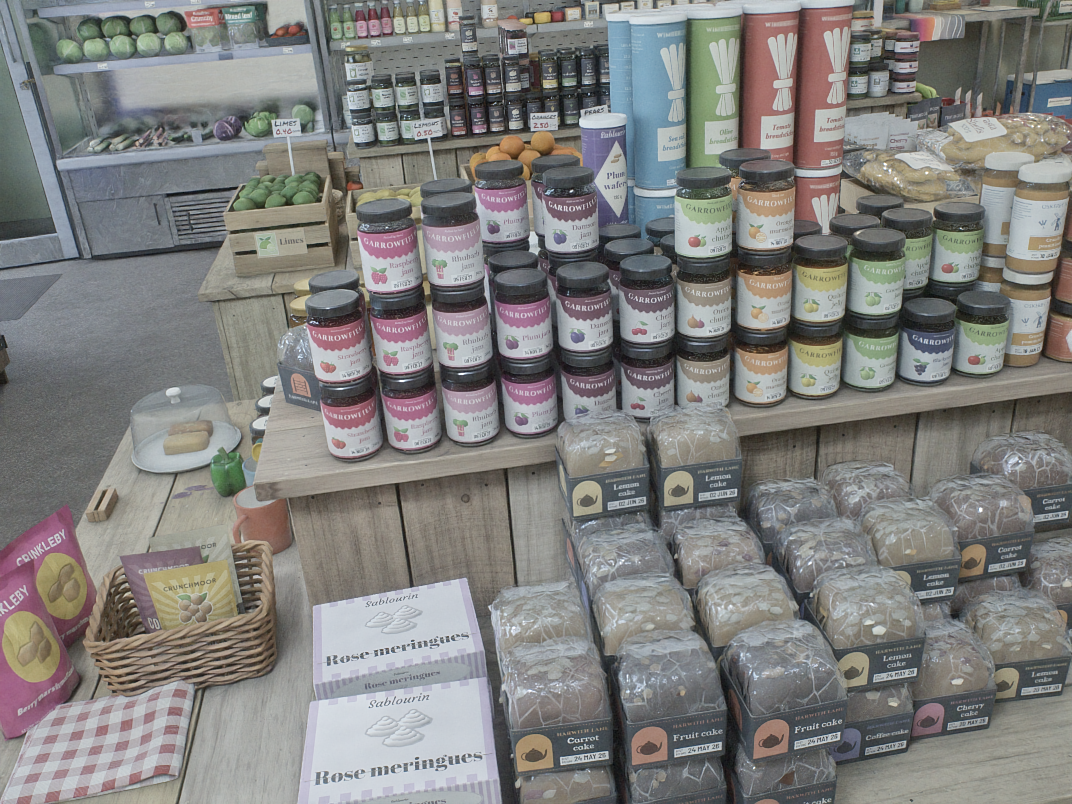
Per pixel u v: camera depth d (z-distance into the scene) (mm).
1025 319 1317
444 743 1014
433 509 1294
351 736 1033
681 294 1225
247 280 2942
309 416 1370
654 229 1349
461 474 1279
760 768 983
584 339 1210
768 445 1332
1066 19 6177
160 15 5504
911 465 1392
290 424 1351
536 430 1253
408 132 3173
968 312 1300
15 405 3774
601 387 1242
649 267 1198
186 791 1147
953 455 1387
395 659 1139
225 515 1708
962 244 1323
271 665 1324
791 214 1190
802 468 1357
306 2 5138
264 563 1375
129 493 1803
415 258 1153
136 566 1306
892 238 1234
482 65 3227
